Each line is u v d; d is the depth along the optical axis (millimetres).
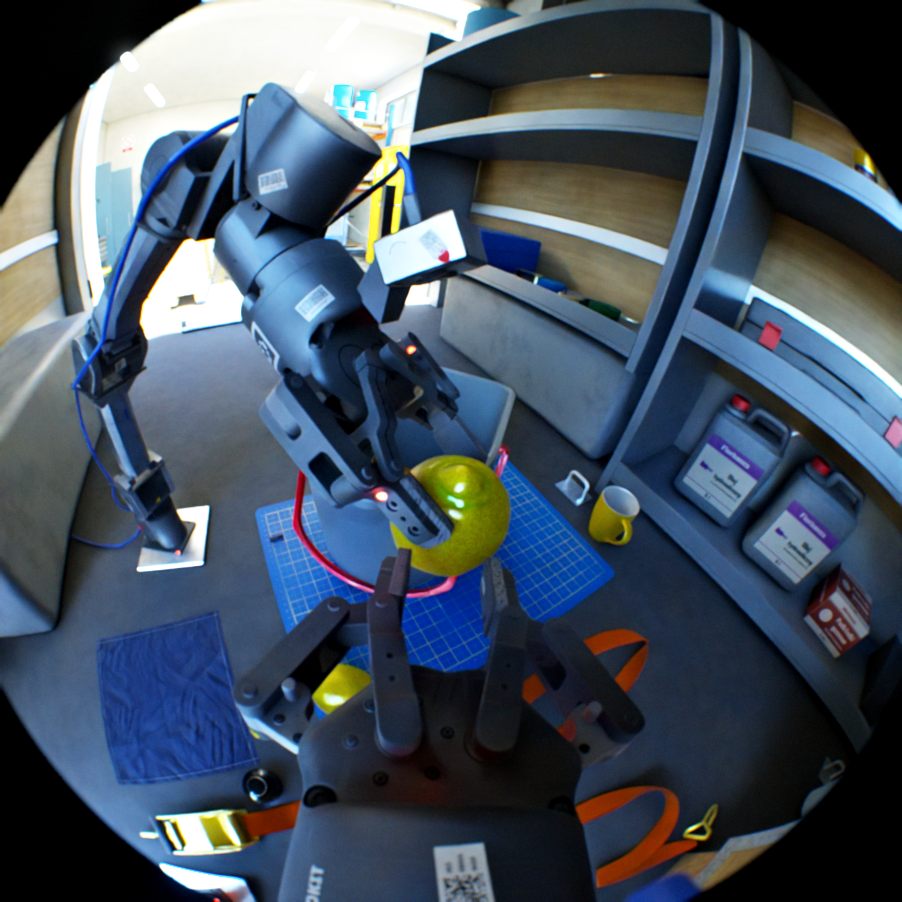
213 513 606
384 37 2493
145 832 129
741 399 622
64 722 200
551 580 620
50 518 380
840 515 425
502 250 1105
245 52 2276
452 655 485
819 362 370
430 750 76
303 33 2126
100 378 262
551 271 1231
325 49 2712
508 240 1090
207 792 244
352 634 124
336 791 59
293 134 111
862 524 488
